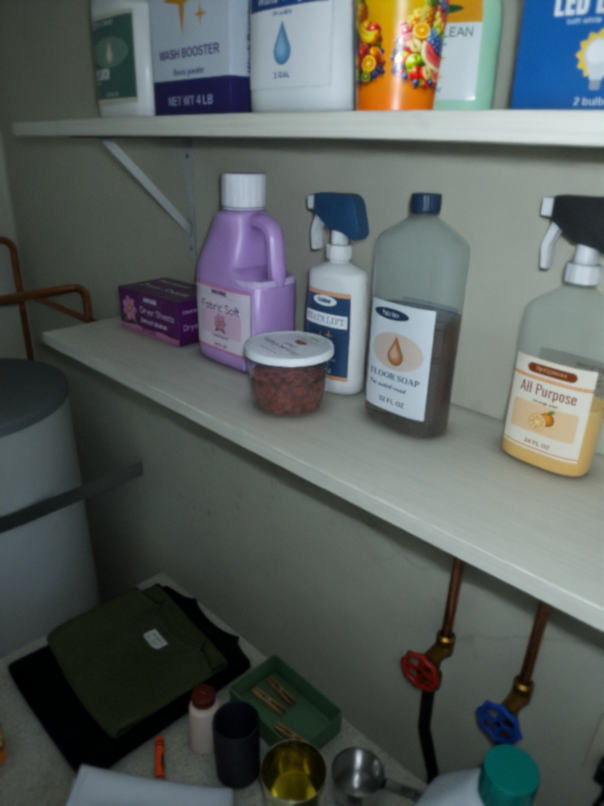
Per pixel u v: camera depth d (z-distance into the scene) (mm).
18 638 1308
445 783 711
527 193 623
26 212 1497
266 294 792
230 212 788
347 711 1125
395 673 994
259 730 872
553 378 571
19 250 1593
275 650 1245
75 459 1380
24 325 1623
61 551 1336
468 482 585
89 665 1042
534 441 604
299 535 1072
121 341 963
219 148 933
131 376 825
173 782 854
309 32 552
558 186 599
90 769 840
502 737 737
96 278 1332
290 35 567
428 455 634
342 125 465
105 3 809
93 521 1767
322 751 950
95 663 1048
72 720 976
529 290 652
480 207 664
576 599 438
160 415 1301
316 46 553
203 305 862
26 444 1188
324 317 751
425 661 794
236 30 659
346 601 1031
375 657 1019
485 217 663
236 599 1298
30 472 1212
